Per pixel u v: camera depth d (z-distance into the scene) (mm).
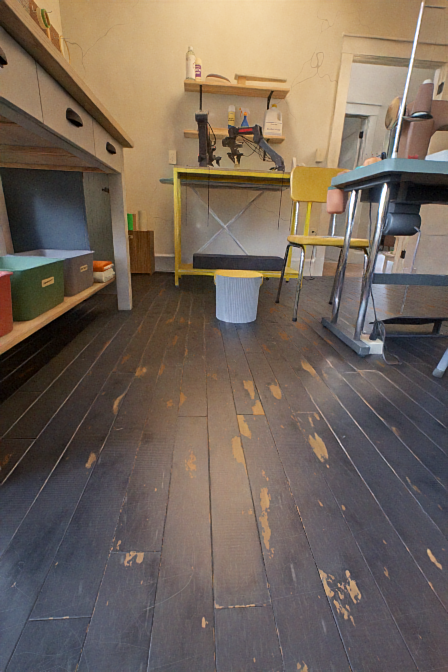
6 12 597
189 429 811
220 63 2836
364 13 2791
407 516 590
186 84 2738
